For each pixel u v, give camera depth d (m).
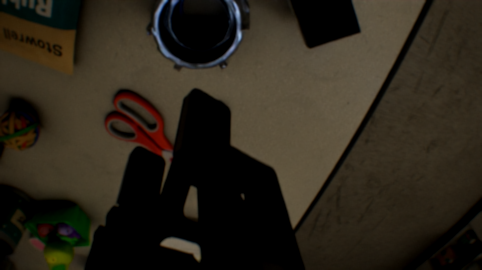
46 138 0.359
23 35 0.237
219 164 0.076
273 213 0.076
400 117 1.431
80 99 0.326
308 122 0.369
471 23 1.113
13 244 0.372
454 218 2.147
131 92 0.327
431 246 2.417
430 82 1.306
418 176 1.740
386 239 2.213
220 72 0.320
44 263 0.595
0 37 0.239
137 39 0.288
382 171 1.678
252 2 0.274
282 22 0.288
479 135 1.557
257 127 0.369
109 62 0.301
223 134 0.114
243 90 0.335
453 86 1.326
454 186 1.856
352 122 0.373
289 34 0.297
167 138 0.372
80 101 0.328
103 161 0.390
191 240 0.088
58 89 0.315
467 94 1.360
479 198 2.006
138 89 0.325
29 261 0.593
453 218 2.144
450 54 1.212
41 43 0.248
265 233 0.067
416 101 1.374
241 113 0.355
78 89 0.318
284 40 0.301
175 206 0.087
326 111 0.360
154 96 0.332
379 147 1.553
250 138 0.379
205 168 0.081
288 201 0.464
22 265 0.610
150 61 0.305
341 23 0.212
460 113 1.439
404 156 1.613
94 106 0.334
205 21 0.283
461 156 1.661
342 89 0.341
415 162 1.654
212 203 0.070
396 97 1.353
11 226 0.376
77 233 0.426
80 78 0.309
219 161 0.077
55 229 0.429
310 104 0.352
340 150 0.402
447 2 1.056
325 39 0.218
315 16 0.212
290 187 0.443
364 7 0.280
